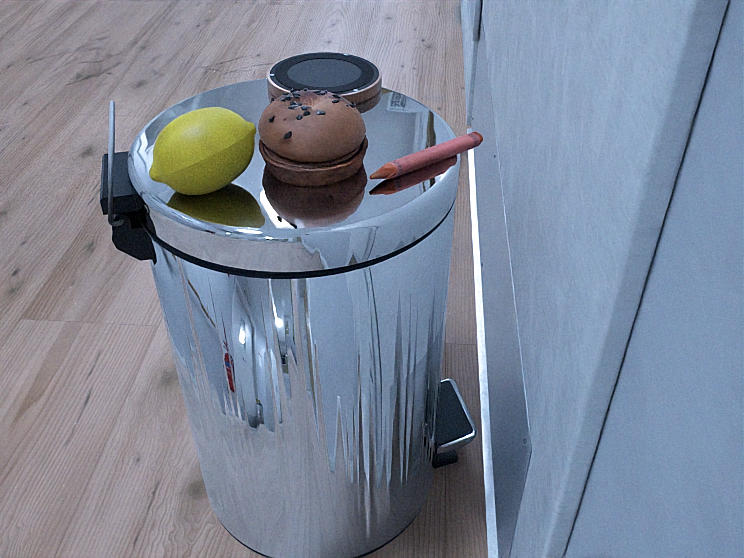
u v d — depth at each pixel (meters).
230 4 1.988
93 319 0.990
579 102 0.423
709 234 0.234
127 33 1.822
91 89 1.565
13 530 0.740
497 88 0.922
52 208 1.203
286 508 0.648
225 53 1.718
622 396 0.323
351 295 0.502
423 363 0.604
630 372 0.313
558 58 0.498
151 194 0.494
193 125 0.463
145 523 0.746
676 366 0.258
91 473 0.794
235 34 1.813
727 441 0.213
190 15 1.922
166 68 1.651
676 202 0.266
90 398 0.879
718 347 0.223
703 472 0.230
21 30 1.844
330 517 0.657
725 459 0.214
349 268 0.487
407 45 1.752
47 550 0.723
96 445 0.824
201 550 0.722
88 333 0.968
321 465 0.609
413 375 0.598
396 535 0.728
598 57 0.381
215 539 0.732
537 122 0.579
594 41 0.392
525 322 0.596
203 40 1.783
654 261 0.288
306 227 0.466
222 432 0.611
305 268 0.476
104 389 0.890
